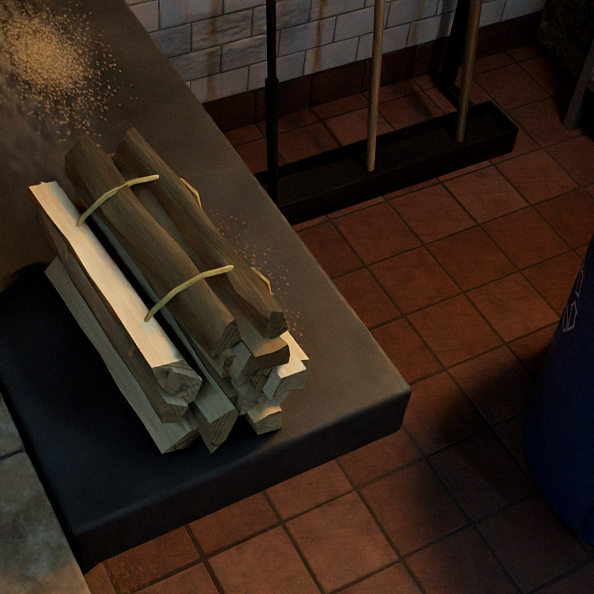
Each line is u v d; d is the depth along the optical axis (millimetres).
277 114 2192
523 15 2792
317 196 2314
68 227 652
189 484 637
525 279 2303
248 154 2491
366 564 1818
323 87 2597
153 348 595
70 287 710
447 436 2010
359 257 2303
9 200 780
